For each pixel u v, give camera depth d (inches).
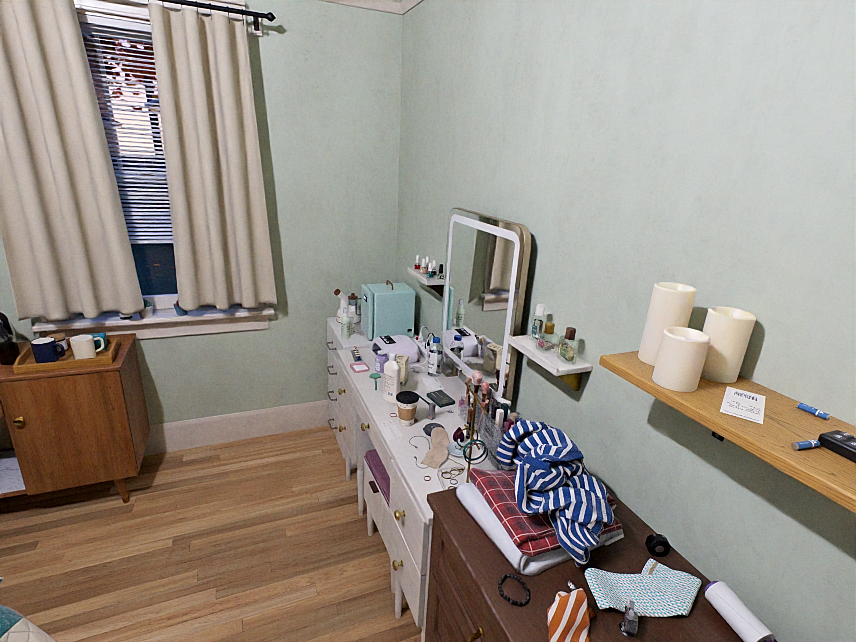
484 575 38.82
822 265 31.33
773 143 33.45
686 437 41.83
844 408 30.92
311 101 94.09
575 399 55.27
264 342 106.90
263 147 93.65
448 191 82.38
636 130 44.07
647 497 46.55
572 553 38.82
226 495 94.39
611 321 48.89
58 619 69.59
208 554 80.93
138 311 90.73
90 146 78.80
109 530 85.05
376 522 77.52
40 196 79.54
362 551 82.87
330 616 71.32
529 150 59.57
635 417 47.03
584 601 35.10
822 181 30.98
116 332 94.48
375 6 92.30
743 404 32.22
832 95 30.21
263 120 92.10
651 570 40.04
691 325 40.40
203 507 91.09
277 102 91.97
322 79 93.54
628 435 48.10
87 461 84.67
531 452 43.99
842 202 30.11
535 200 59.23
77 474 84.81
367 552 82.72
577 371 51.31
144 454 104.88
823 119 30.71
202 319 97.47
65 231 84.19
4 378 75.81
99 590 74.04
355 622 70.62
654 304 36.81
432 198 89.11
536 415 63.00
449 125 79.90
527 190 60.64
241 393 108.95
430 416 68.79
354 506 93.07
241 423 110.85
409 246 102.96
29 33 71.74
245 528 86.59
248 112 88.05
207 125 83.68
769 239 34.14
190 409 105.82
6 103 73.34
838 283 30.62
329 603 73.30
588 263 51.32
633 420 47.30
